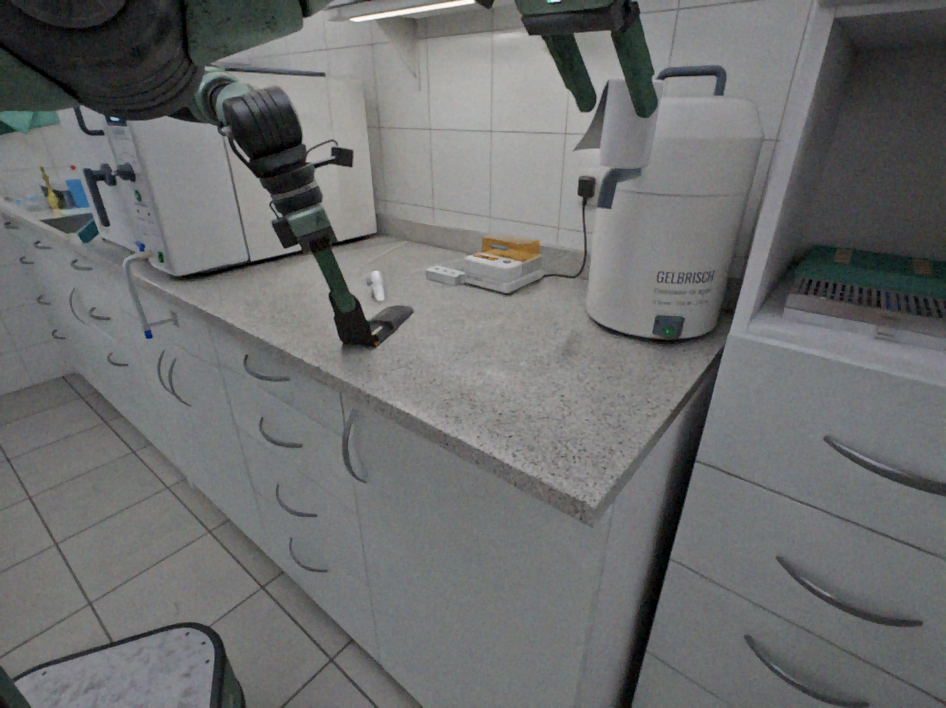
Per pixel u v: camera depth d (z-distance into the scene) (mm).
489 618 723
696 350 766
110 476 1810
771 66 769
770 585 671
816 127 565
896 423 511
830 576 613
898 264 681
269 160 582
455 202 1276
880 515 552
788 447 590
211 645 977
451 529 702
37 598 1357
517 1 449
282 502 1043
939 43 608
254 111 545
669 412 609
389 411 630
